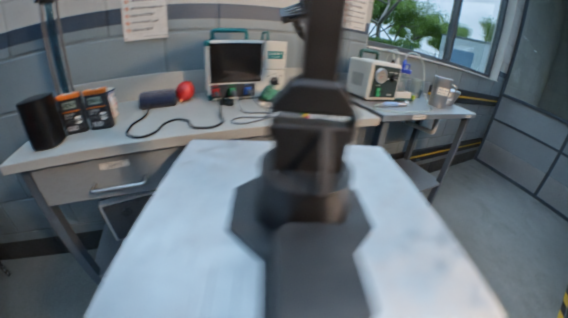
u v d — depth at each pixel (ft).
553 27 6.845
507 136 6.876
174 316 0.589
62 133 1.502
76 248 1.871
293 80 0.717
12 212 2.434
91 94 1.583
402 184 1.332
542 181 5.659
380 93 3.192
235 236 0.886
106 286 0.621
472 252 4.067
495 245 4.190
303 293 0.542
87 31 1.984
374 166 1.506
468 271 0.764
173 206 1.029
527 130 6.057
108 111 1.723
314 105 0.744
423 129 4.622
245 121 2.054
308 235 0.722
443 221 4.979
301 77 0.708
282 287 0.554
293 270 0.603
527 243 4.138
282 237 0.708
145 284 0.664
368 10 3.288
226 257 0.816
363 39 3.557
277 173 0.863
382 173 1.432
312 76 0.706
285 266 0.613
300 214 0.802
